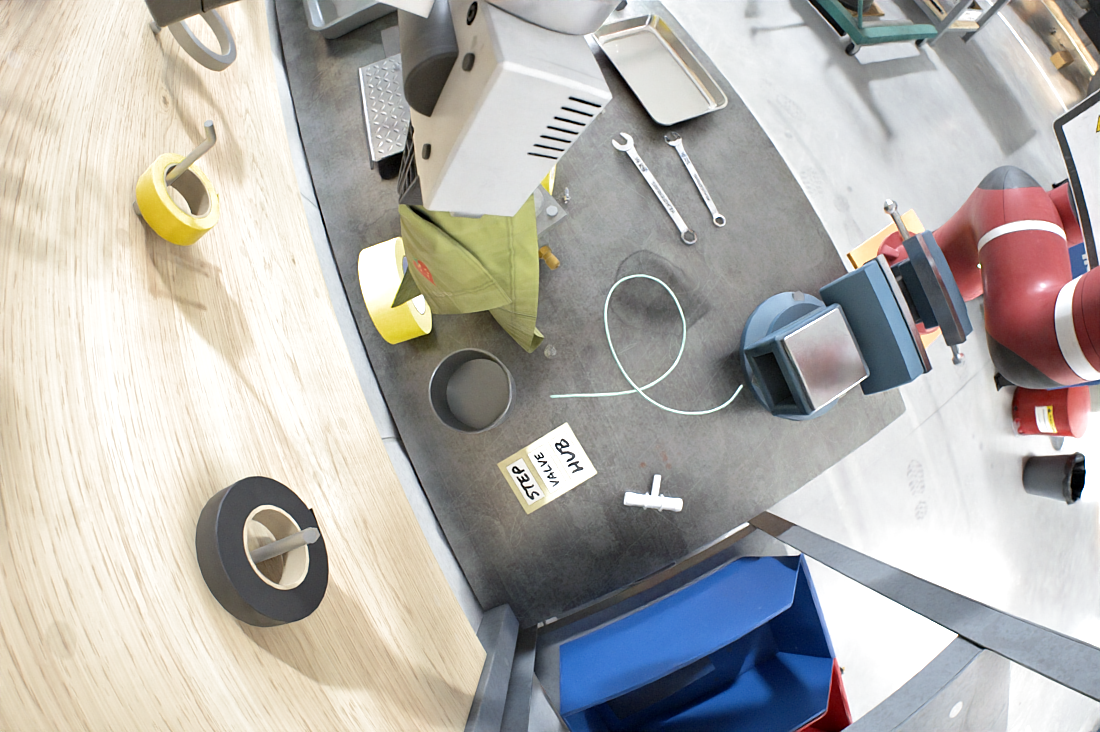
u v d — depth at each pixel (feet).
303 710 0.515
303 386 1.079
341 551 0.900
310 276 1.410
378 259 1.585
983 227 1.215
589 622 1.961
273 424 0.870
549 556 1.839
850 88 5.406
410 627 1.003
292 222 1.407
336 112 2.141
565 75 0.354
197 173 0.698
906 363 1.310
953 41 5.662
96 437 0.395
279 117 1.590
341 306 1.959
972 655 0.579
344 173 2.085
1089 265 0.842
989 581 4.372
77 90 0.424
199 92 0.923
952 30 5.118
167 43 0.759
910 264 1.490
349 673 0.682
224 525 0.495
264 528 0.686
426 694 0.878
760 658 1.891
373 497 1.194
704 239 1.997
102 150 0.505
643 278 1.979
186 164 0.595
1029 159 5.283
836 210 5.133
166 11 0.223
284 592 0.538
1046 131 5.404
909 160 5.237
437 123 0.446
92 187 0.475
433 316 1.978
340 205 2.061
